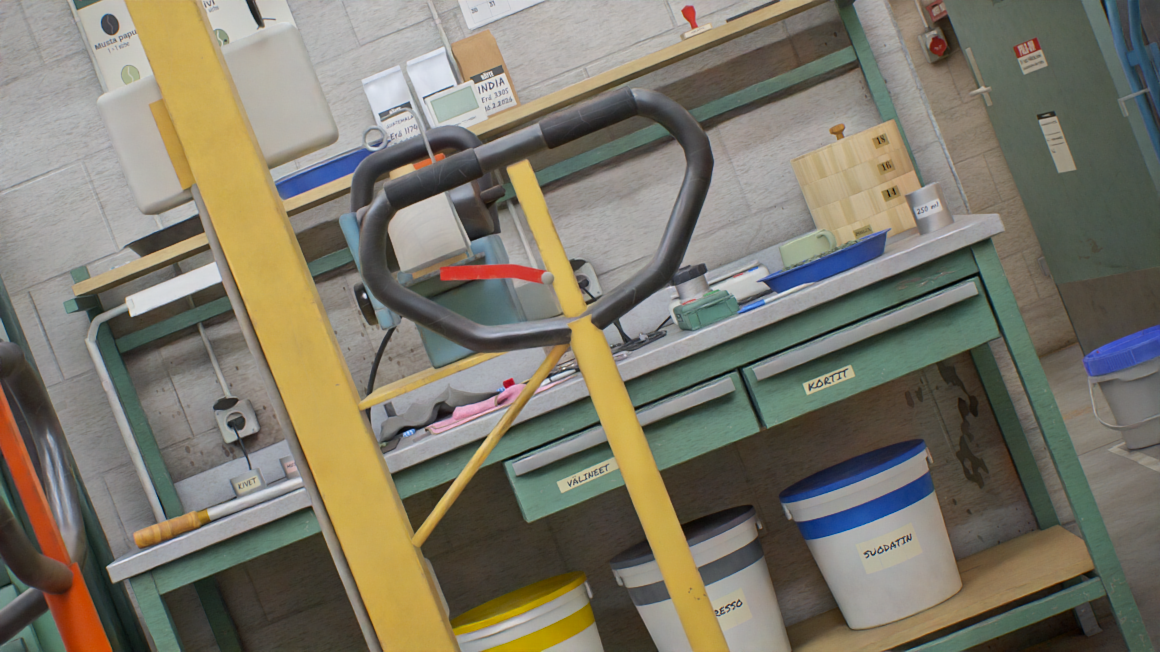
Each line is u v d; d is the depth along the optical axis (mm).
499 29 5645
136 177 3052
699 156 2858
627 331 5624
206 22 2992
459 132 3133
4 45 5681
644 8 5634
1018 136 9784
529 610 5188
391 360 5669
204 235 5375
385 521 2971
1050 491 5628
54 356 5693
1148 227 9086
